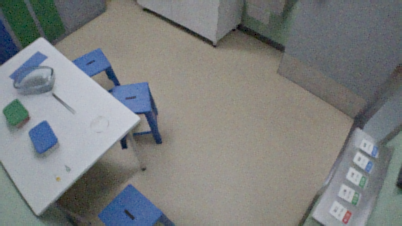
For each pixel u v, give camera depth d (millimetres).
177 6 2685
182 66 2656
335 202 892
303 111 2344
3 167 1259
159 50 2794
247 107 2368
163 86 2506
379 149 1018
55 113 1450
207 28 2619
